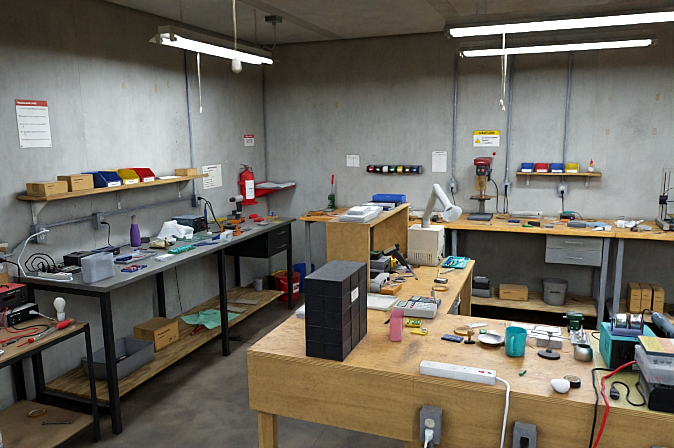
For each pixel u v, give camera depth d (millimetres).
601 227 4278
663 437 1622
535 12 2787
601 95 4624
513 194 5031
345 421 2022
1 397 3115
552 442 1749
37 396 3271
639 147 4588
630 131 4592
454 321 2411
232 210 5003
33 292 3174
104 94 3717
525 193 4990
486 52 3733
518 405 1769
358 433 3059
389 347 2133
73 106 3480
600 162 4716
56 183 3172
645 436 1641
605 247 4236
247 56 3823
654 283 4726
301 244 5943
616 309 4285
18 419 2991
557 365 1954
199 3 3791
